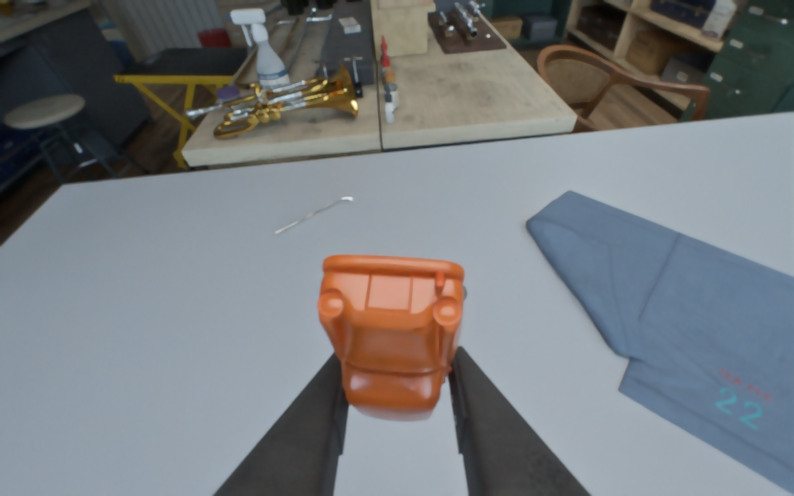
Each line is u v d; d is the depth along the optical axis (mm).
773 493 307
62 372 427
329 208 621
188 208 645
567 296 463
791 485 308
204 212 634
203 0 3291
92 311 490
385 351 90
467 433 106
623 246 513
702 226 538
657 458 330
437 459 340
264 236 579
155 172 2288
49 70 1972
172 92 3261
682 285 462
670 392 369
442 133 763
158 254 564
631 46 2834
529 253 520
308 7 1649
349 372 101
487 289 478
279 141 753
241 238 579
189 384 407
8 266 564
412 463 339
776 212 551
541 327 433
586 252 499
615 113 2491
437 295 81
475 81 920
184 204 654
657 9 2559
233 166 801
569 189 620
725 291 452
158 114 2930
